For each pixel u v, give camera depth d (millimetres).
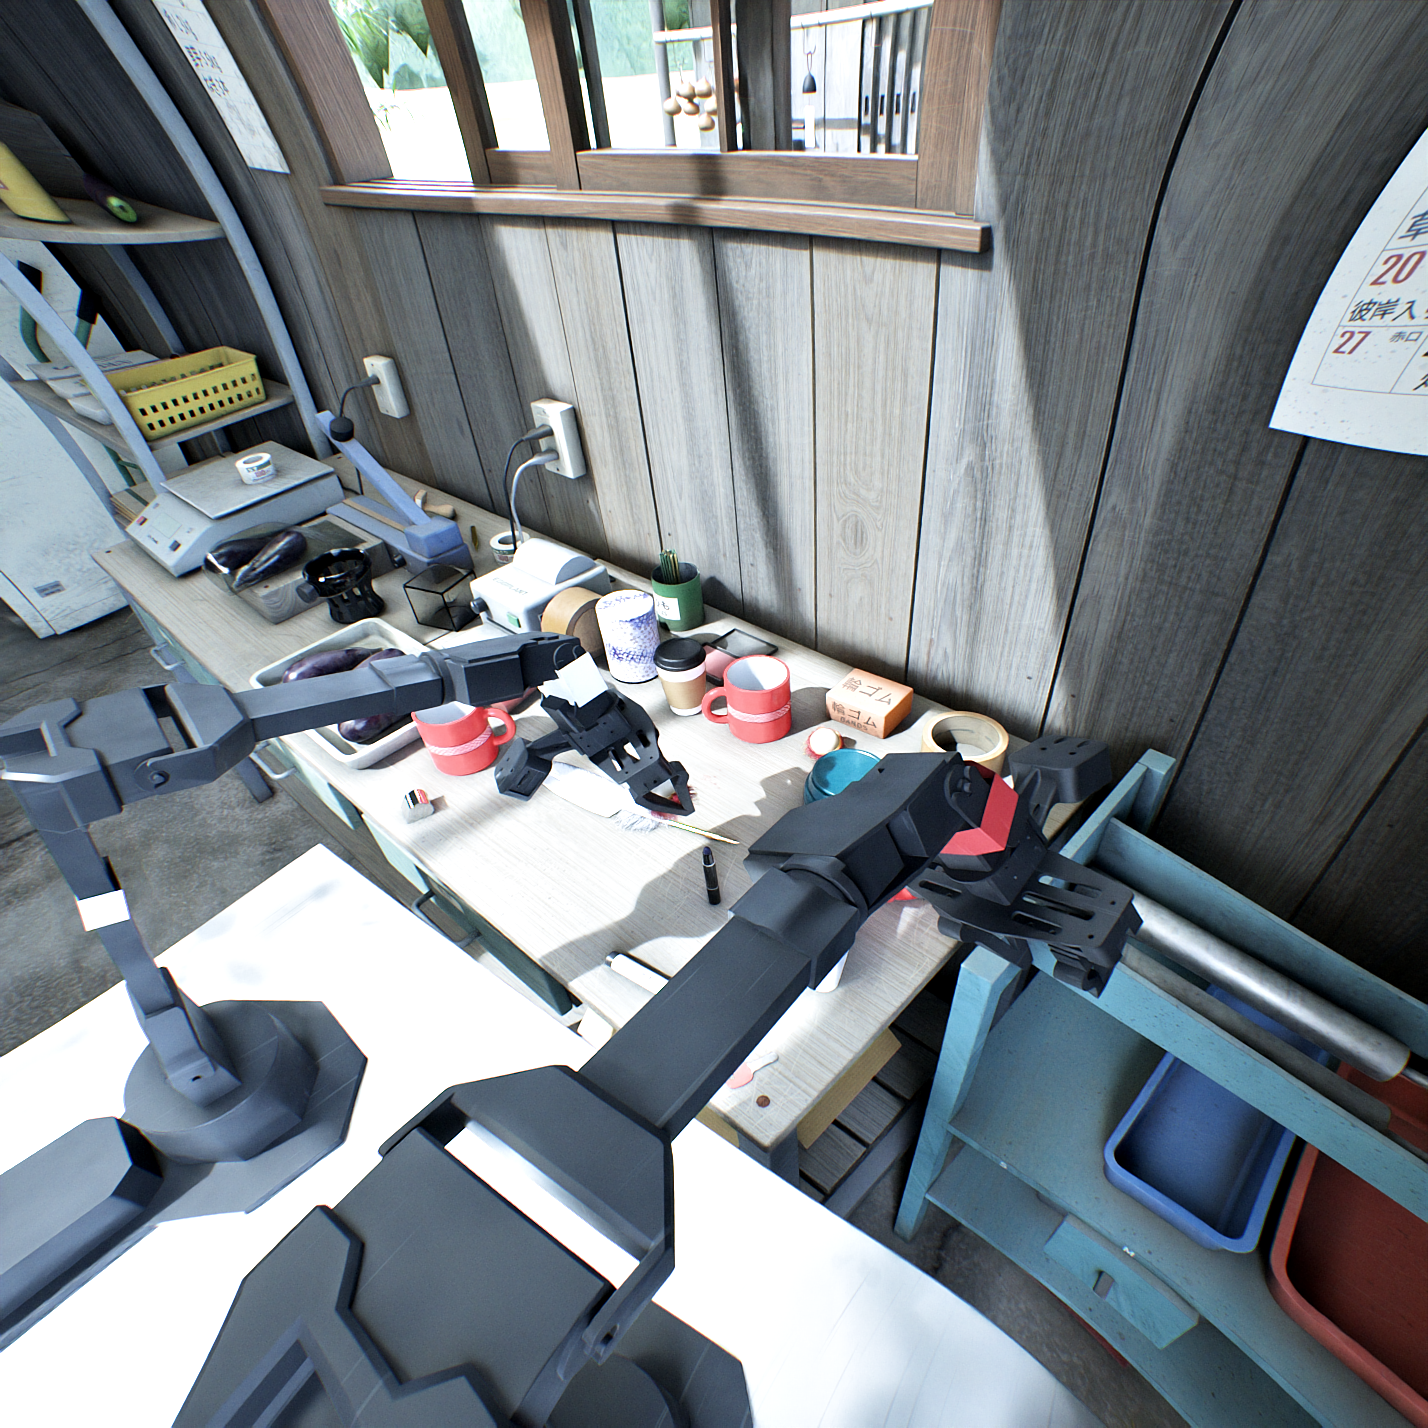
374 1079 755
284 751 1290
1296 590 739
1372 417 620
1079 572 890
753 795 1015
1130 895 461
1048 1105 924
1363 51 557
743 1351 577
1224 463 720
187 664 1559
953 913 517
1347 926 899
